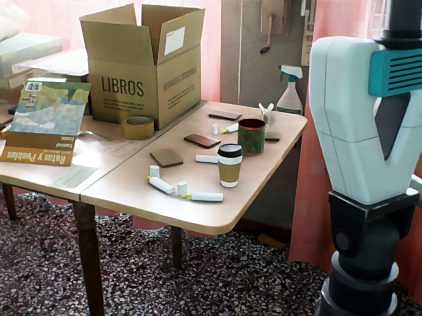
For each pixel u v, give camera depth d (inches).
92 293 61.49
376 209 32.48
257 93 82.94
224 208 47.39
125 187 50.87
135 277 83.10
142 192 49.98
